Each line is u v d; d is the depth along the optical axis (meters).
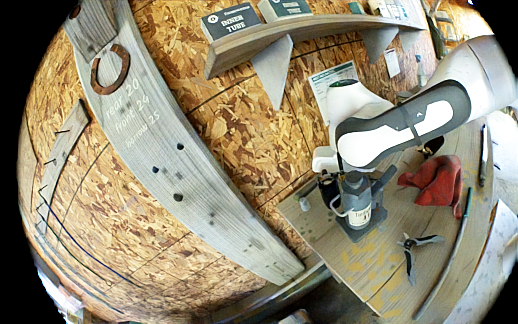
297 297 0.907
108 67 0.178
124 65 0.199
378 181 0.363
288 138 0.546
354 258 0.333
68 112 0.159
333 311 0.769
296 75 0.471
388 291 0.225
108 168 0.303
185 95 0.357
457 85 0.077
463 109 0.082
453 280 0.129
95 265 0.312
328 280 0.979
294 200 0.570
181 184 0.381
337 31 0.375
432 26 0.786
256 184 0.556
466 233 0.175
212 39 0.267
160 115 0.299
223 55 0.189
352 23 0.251
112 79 0.199
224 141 0.454
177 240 0.490
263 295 0.814
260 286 0.839
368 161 0.238
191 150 0.365
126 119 0.257
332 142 0.398
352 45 0.511
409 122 0.150
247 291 0.807
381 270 0.274
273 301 0.822
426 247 0.242
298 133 0.556
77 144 0.215
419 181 0.364
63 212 0.198
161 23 0.231
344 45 0.497
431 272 0.189
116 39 0.153
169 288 0.547
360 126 0.221
